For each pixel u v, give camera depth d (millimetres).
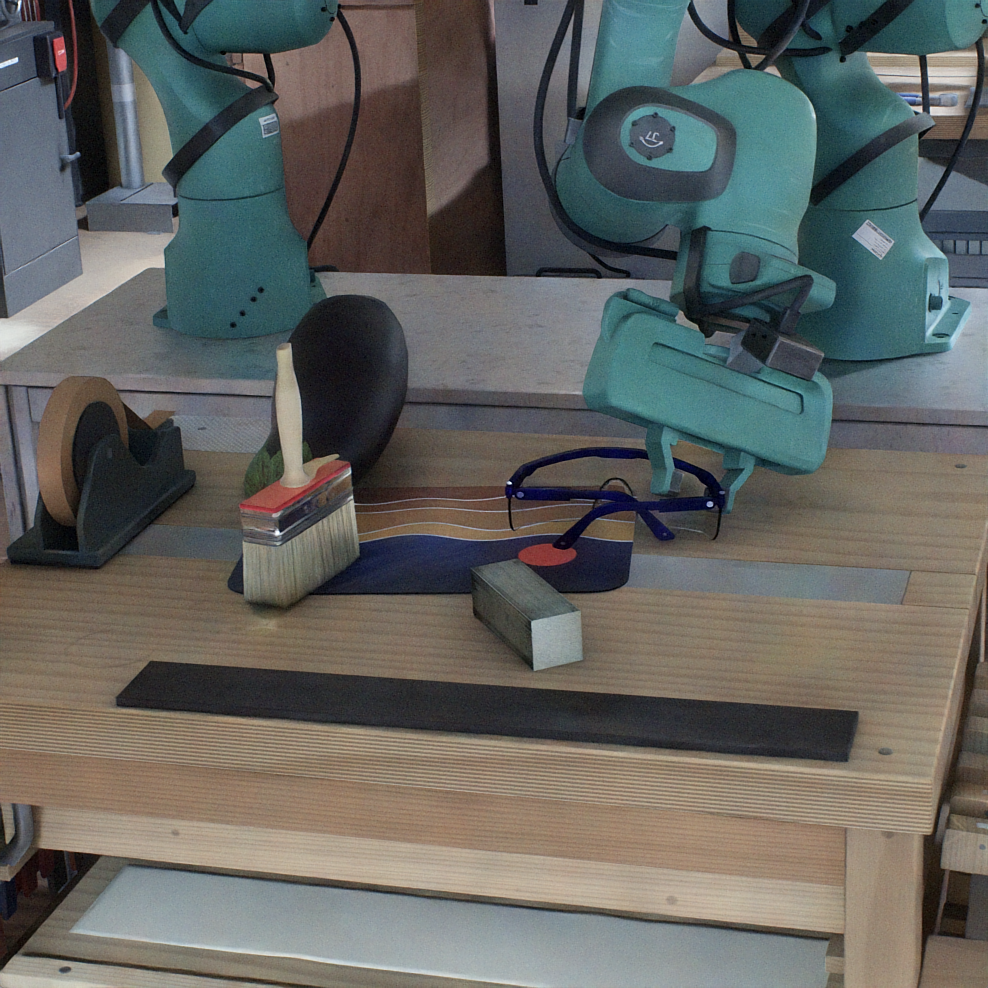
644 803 1328
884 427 1985
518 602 1449
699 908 1431
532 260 4165
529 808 1375
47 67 5330
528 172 4107
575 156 1643
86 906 1646
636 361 1584
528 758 1339
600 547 1619
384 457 1830
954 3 1952
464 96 3942
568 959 1546
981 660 1787
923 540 1606
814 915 1409
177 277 2290
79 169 6471
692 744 1317
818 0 2012
